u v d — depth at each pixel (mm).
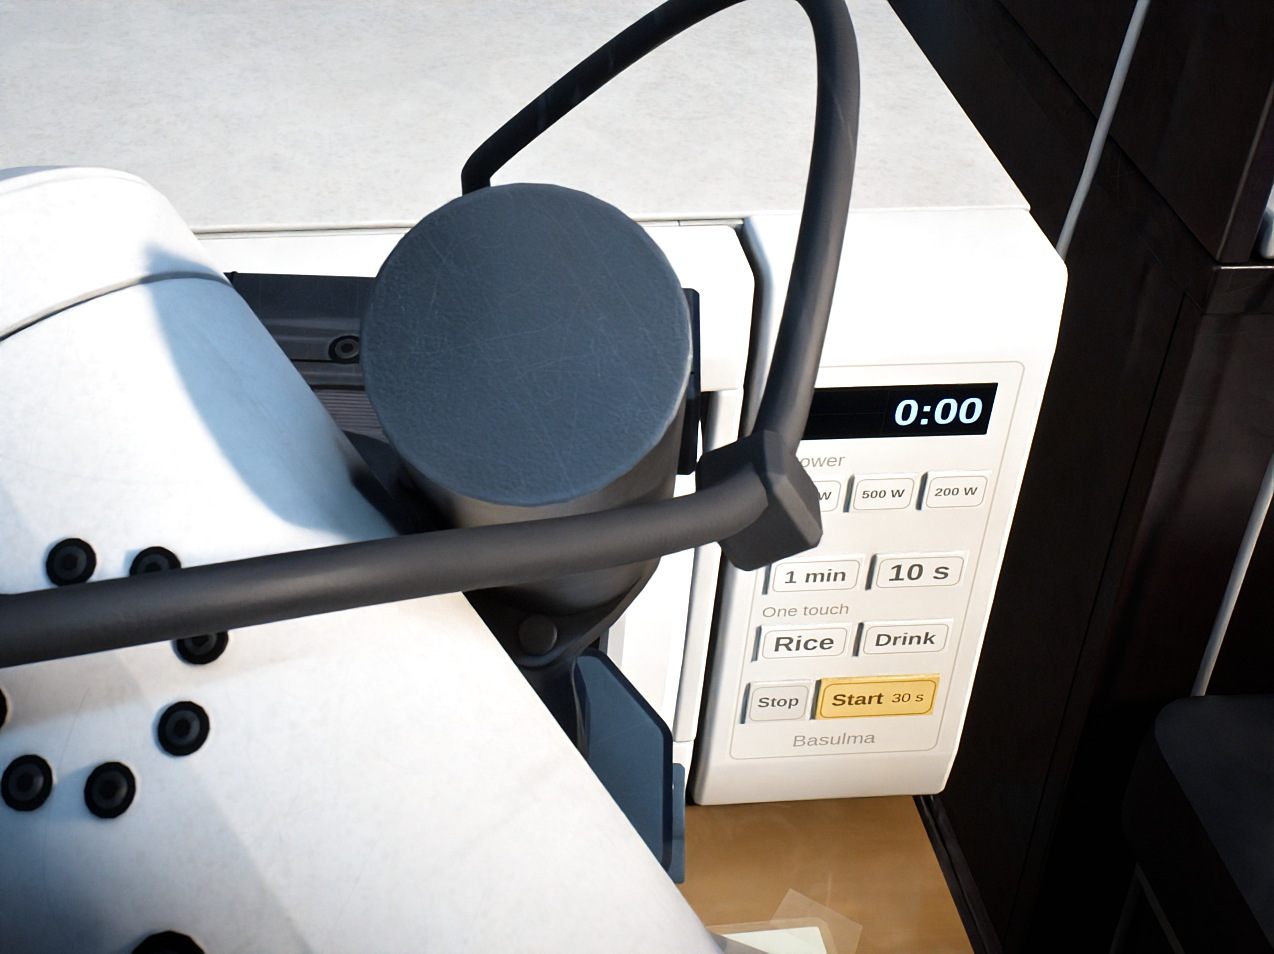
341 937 159
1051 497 1037
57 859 165
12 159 607
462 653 184
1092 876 1084
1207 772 884
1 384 181
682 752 677
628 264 181
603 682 365
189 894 161
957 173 629
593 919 168
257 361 198
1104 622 979
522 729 181
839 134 225
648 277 181
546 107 307
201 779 165
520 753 178
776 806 725
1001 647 1117
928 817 726
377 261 566
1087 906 1098
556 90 305
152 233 203
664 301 180
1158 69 893
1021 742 1094
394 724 171
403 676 176
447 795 169
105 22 698
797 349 208
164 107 642
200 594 141
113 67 666
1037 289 584
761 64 694
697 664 654
